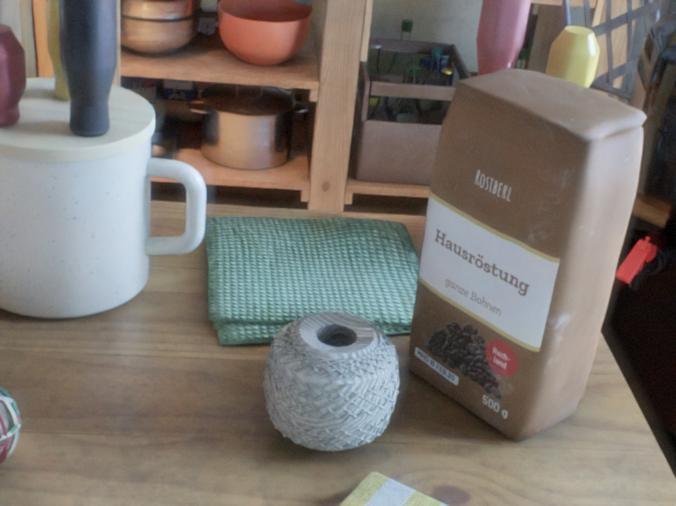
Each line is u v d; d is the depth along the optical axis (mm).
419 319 625
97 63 591
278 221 792
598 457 597
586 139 513
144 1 2491
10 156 600
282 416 557
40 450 552
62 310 652
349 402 545
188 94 3068
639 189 1128
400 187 2758
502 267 562
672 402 1225
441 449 588
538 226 538
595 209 534
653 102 1104
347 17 2520
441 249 594
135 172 642
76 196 618
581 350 590
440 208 586
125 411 587
